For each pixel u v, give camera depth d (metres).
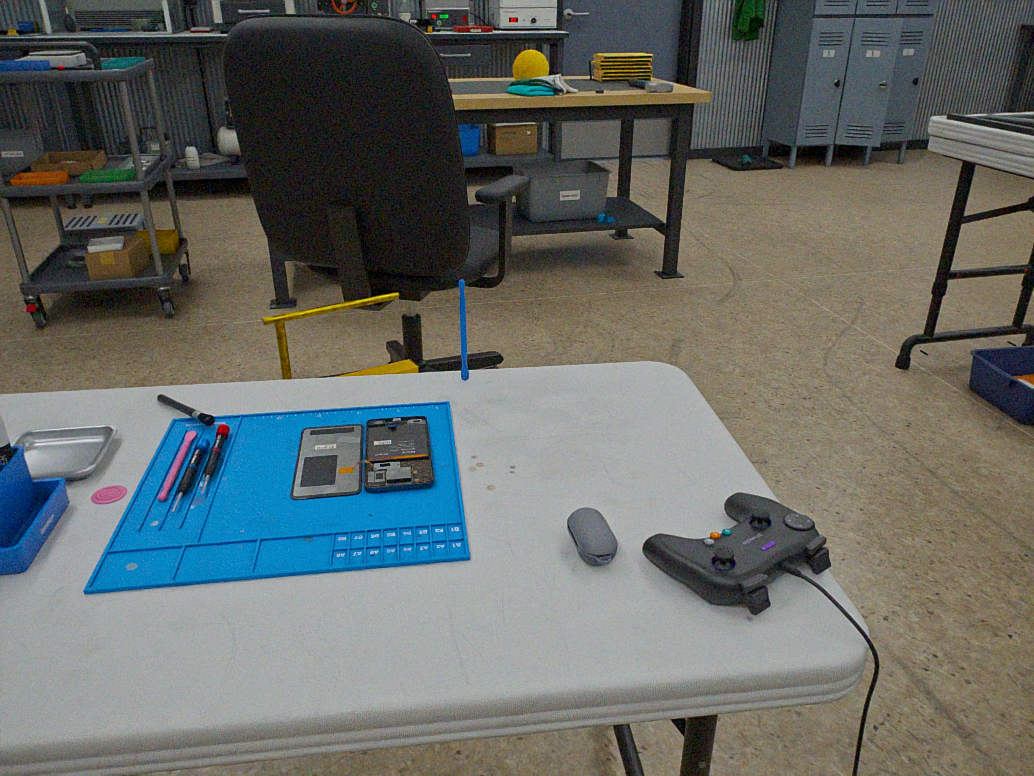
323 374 2.604
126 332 2.923
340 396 1.088
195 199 4.798
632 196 4.881
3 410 1.050
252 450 0.955
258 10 4.423
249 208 4.600
